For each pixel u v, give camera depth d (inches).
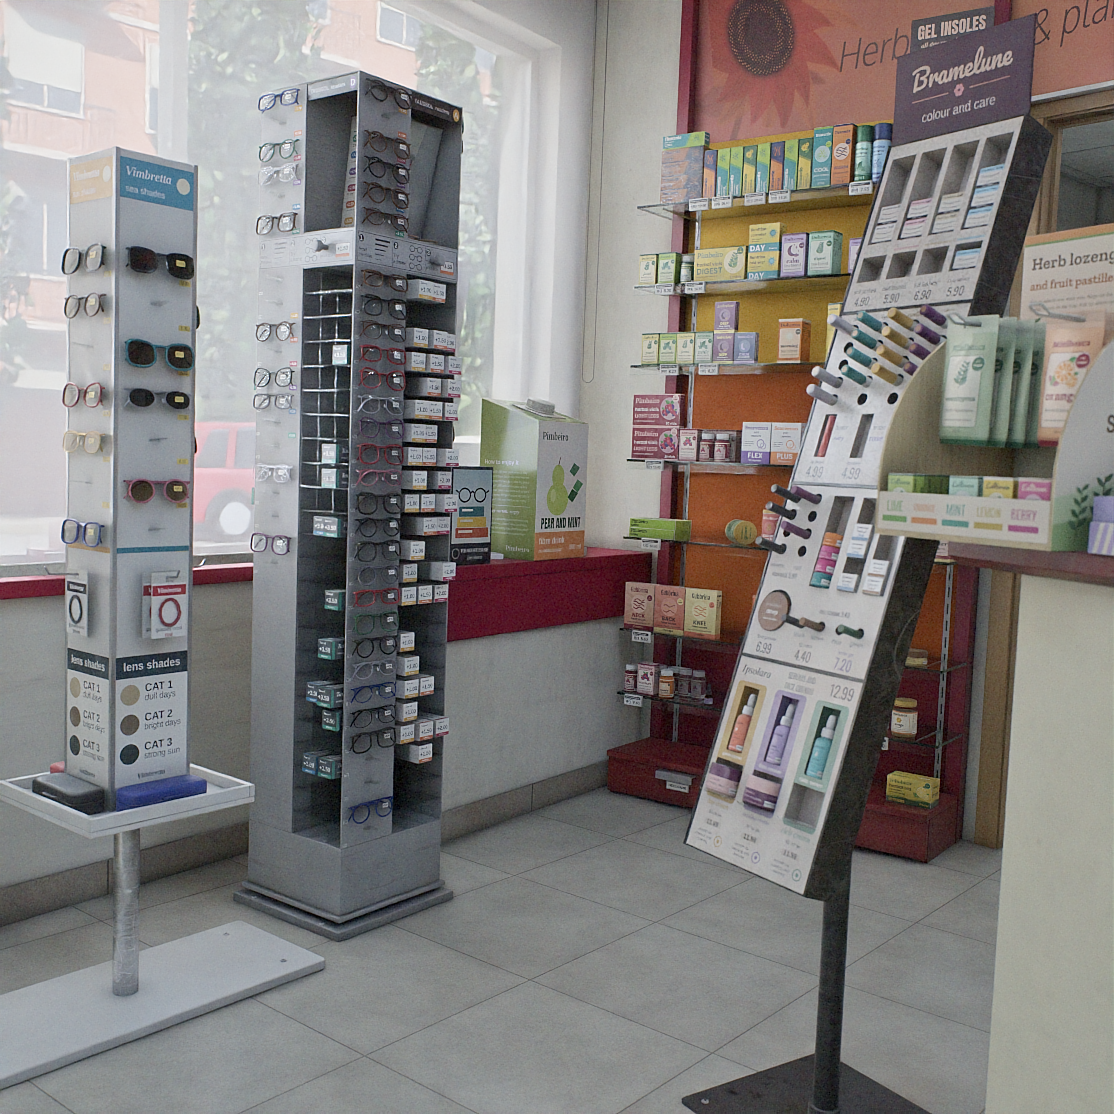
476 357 150.11
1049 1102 60.36
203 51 114.83
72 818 84.57
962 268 75.10
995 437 64.05
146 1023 88.62
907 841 134.49
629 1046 89.72
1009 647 138.59
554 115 158.98
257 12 119.50
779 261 143.22
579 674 154.76
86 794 86.47
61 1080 81.97
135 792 86.78
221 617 124.59
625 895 120.78
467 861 129.07
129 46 108.54
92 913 111.05
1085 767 58.32
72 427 89.32
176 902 114.47
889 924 115.73
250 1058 85.87
